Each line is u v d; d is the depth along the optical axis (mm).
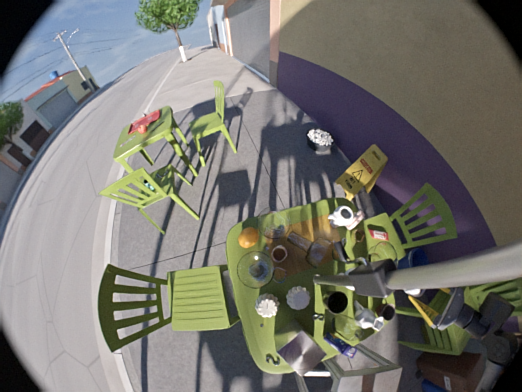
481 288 335
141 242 1284
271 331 445
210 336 915
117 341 300
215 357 825
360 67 1017
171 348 823
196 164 1776
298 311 480
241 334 937
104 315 319
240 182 1626
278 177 1654
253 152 1850
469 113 364
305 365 284
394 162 1153
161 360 747
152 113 1237
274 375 756
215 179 1652
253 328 451
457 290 177
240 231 638
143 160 1882
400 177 1135
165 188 1078
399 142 1022
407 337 772
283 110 2393
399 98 833
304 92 2109
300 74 1966
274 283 534
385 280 181
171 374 691
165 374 681
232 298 1082
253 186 1599
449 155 612
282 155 1821
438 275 93
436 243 849
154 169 1772
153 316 545
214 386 682
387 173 1280
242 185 1607
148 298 1023
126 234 1318
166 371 699
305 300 429
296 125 2154
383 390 237
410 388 459
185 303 696
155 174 1156
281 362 381
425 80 550
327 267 557
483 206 418
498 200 305
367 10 547
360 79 1100
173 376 684
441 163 696
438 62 387
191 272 786
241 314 476
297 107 2464
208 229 1371
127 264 1158
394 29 499
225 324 652
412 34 414
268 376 752
